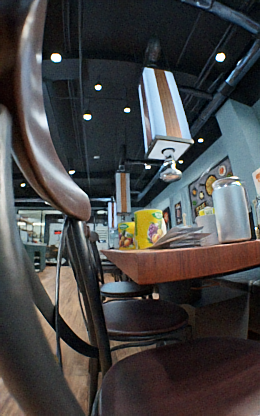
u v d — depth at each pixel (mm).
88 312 477
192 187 3902
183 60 1906
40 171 161
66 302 2081
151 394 204
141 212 437
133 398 195
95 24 1371
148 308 714
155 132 1000
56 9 1087
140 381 244
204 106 2187
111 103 2821
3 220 61
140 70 1924
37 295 175
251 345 289
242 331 708
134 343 463
